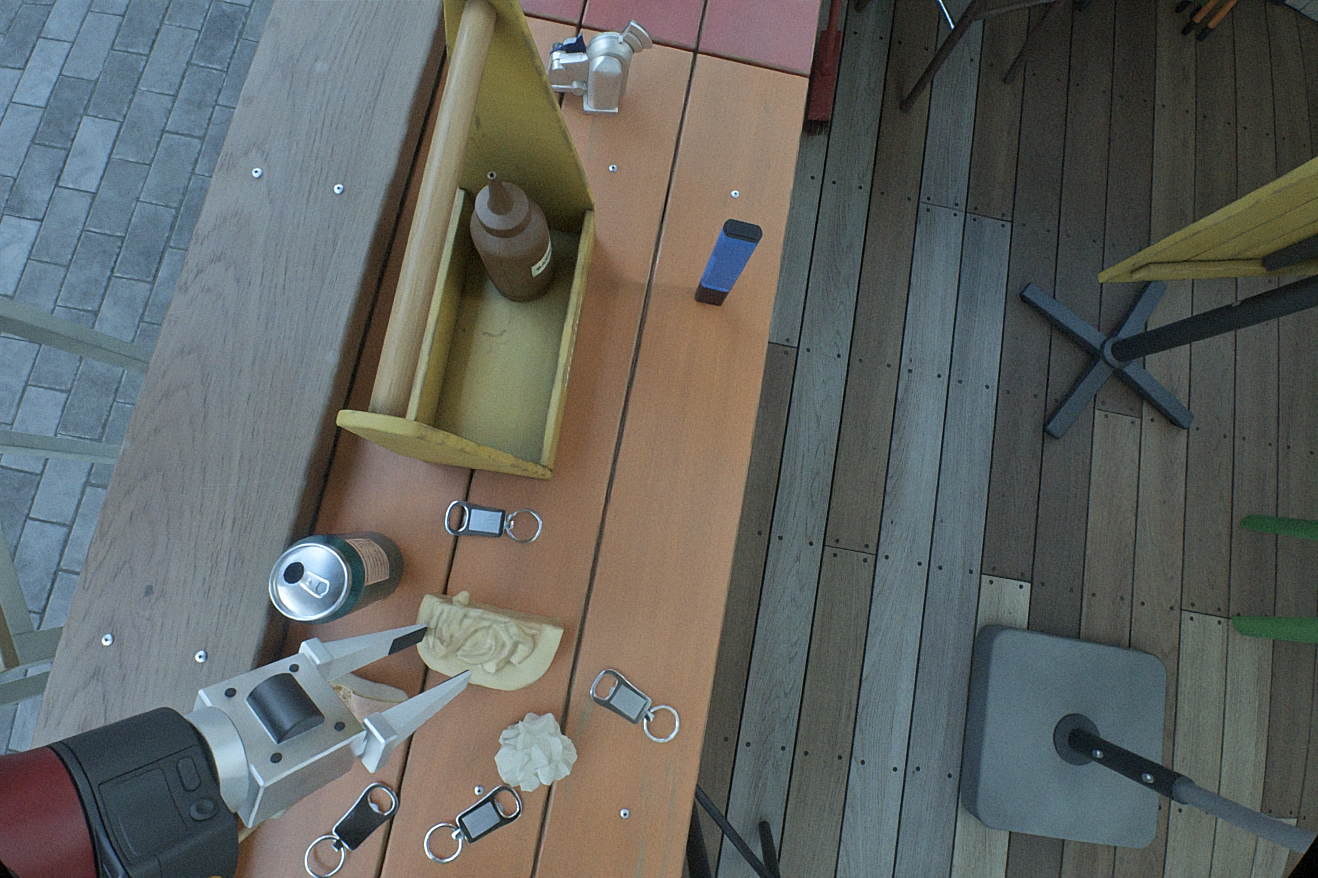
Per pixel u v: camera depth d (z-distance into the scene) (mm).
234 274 541
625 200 635
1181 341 1436
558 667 558
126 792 285
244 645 495
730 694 1475
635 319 616
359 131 571
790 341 1627
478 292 599
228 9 1653
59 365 1473
